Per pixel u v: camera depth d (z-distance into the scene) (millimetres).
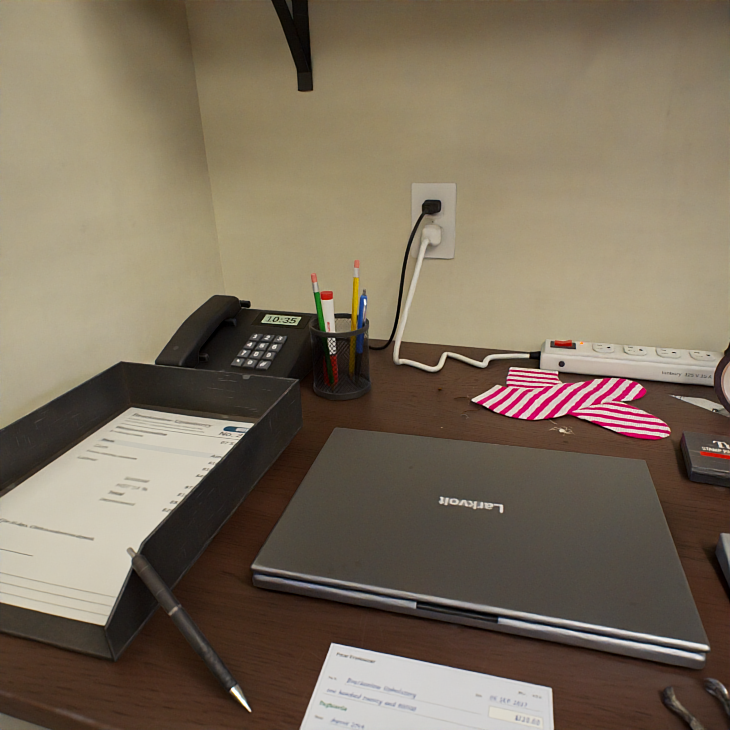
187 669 396
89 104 710
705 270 796
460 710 362
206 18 866
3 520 541
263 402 704
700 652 379
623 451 632
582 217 816
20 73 618
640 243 807
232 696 368
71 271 707
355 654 402
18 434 604
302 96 868
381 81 826
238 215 979
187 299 940
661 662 391
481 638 412
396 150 857
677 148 750
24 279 645
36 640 420
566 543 464
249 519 542
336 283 973
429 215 872
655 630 385
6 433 590
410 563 447
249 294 1034
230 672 376
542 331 898
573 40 738
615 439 655
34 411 621
